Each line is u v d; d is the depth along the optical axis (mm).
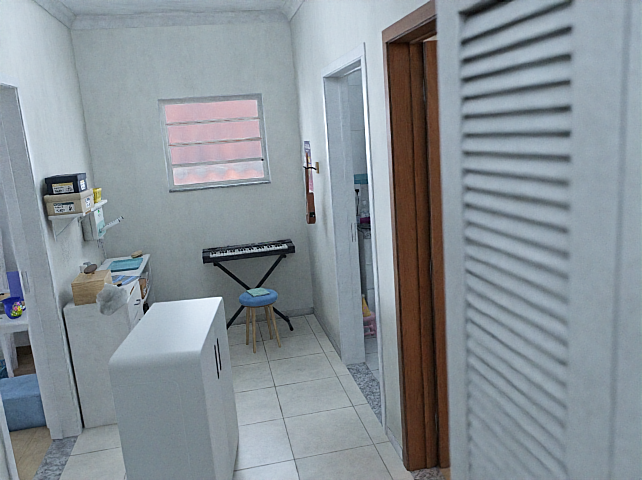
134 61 4498
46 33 3659
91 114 4505
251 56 4683
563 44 556
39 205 3068
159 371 2213
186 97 4649
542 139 617
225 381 2833
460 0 751
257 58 4696
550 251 627
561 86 577
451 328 912
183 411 2255
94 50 4421
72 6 3997
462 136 802
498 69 704
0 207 4491
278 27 4685
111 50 4447
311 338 4620
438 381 2638
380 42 2431
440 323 2581
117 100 4526
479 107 740
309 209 4188
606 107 501
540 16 599
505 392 759
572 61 552
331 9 3231
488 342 793
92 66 4440
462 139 803
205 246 4902
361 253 4822
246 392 3732
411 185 2467
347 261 3897
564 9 557
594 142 522
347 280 3924
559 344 628
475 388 862
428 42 2320
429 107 2374
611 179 505
